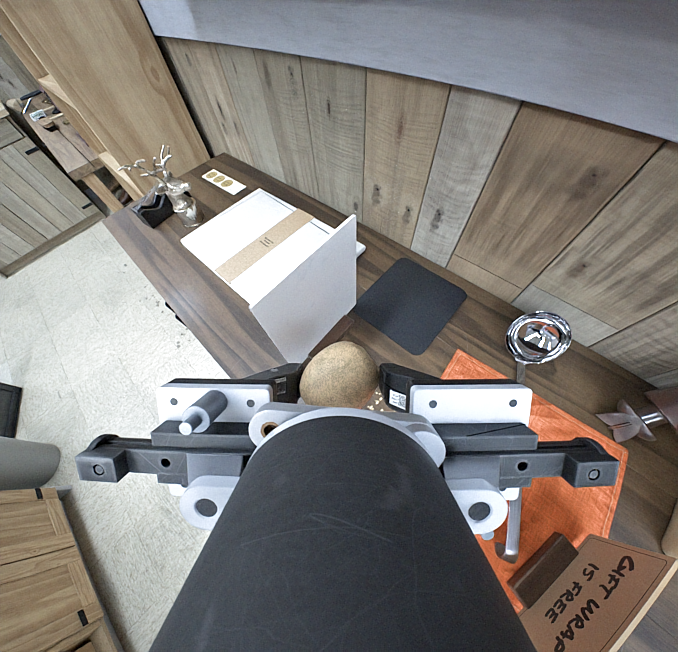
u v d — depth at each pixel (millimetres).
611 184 257
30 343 1569
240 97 584
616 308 334
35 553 792
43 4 452
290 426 59
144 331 1553
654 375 357
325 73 397
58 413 1314
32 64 775
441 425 85
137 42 589
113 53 571
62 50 509
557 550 265
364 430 53
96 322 1617
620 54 185
